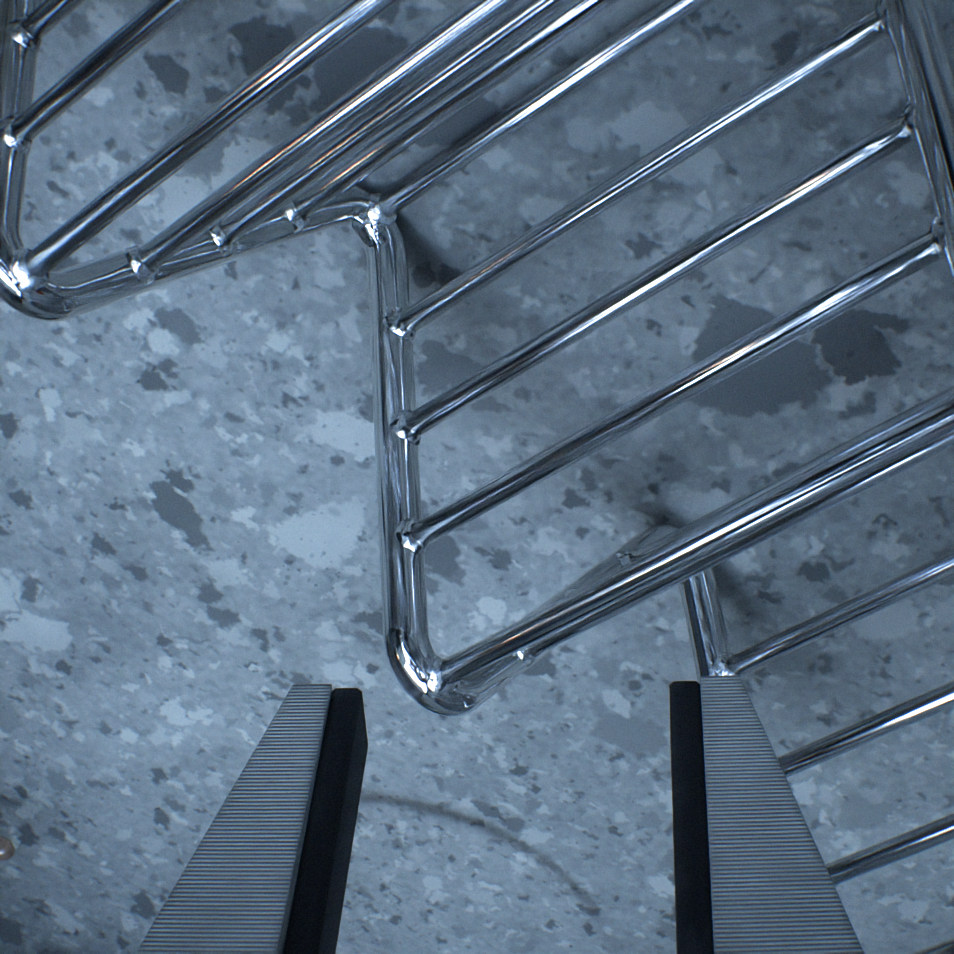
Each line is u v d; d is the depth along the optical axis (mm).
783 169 240
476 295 262
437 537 229
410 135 229
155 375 282
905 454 191
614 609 229
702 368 207
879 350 253
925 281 245
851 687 288
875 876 311
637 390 265
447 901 338
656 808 313
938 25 224
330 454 284
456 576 292
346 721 133
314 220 243
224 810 125
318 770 129
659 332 259
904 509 267
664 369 262
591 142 244
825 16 227
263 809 125
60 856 356
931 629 278
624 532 280
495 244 256
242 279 269
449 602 296
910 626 279
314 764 128
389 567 229
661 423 267
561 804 317
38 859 358
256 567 301
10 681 330
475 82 223
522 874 330
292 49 180
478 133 243
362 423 279
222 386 281
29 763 342
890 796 300
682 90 237
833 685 289
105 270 211
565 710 304
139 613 313
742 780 124
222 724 324
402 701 311
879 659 284
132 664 320
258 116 252
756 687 292
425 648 224
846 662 286
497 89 242
